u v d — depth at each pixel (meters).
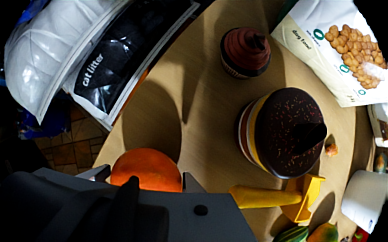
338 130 0.189
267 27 0.186
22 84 0.133
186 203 0.064
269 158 0.113
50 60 0.159
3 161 0.614
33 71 0.140
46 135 0.842
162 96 0.189
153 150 0.148
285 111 0.112
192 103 0.189
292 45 0.165
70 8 0.128
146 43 0.349
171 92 0.189
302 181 0.160
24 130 0.614
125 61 0.335
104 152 0.191
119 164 0.128
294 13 0.118
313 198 0.190
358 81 0.103
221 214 0.057
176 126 0.190
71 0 0.119
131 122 0.190
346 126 0.189
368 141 0.190
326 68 0.141
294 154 0.113
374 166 0.182
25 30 0.095
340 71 0.120
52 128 0.868
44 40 0.128
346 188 0.189
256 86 0.188
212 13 0.186
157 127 0.190
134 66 0.369
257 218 0.193
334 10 0.066
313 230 0.194
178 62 0.188
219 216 0.056
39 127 0.710
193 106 0.189
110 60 0.312
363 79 0.092
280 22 0.149
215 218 0.054
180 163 0.191
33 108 0.175
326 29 0.095
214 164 0.191
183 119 0.190
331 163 0.191
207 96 0.189
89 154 1.055
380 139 0.160
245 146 0.149
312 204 0.192
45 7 0.096
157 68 0.188
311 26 0.110
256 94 0.189
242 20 0.186
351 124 0.189
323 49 0.120
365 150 0.190
